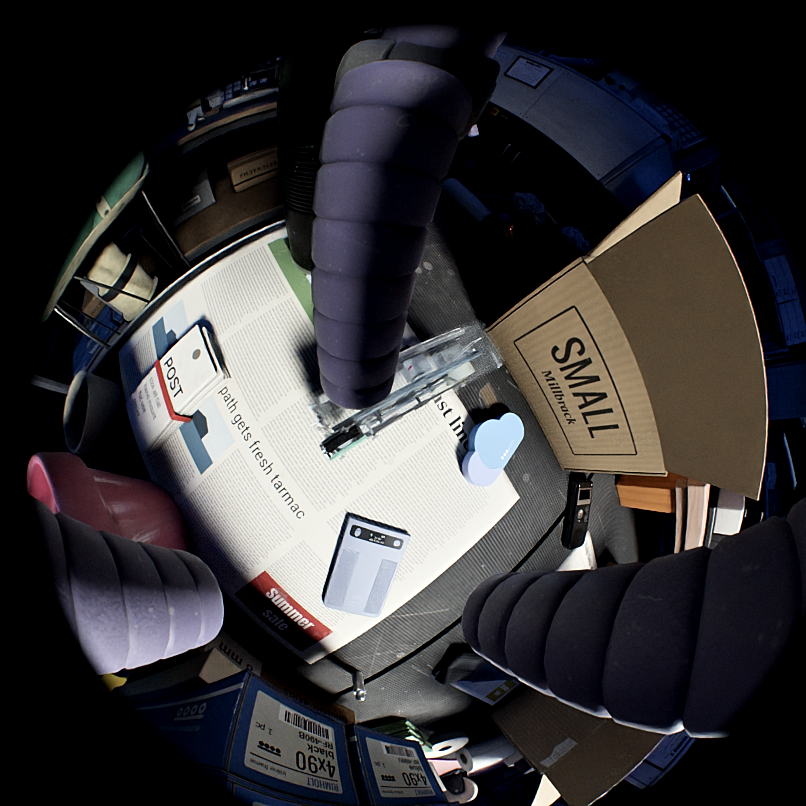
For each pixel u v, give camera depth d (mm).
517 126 518
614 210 885
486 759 135
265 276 142
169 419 94
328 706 122
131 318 160
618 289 92
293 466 153
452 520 198
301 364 158
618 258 77
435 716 174
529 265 263
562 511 252
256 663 105
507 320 186
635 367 117
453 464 200
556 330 154
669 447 118
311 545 153
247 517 135
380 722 147
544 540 240
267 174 441
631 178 442
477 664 180
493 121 550
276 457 148
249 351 140
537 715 168
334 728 60
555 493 248
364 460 174
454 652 184
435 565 190
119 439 76
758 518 105
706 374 66
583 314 127
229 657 85
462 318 213
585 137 345
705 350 60
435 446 195
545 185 813
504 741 174
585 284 110
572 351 154
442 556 193
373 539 167
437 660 183
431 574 188
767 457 1420
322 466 161
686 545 195
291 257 149
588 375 155
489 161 884
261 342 144
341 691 144
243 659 97
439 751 148
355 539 162
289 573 143
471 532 204
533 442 237
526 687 231
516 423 213
